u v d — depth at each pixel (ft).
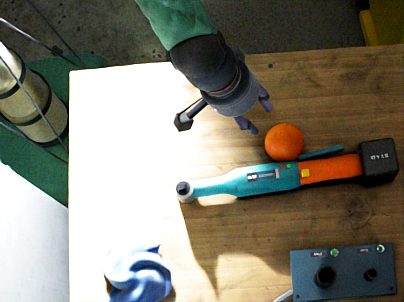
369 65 4.450
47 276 5.276
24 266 4.774
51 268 5.399
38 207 5.213
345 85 4.427
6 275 4.407
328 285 3.790
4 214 4.478
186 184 4.172
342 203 4.211
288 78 4.481
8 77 5.605
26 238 4.874
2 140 7.120
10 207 4.603
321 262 4.076
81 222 4.346
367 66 4.450
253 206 4.264
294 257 4.102
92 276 4.239
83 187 4.411
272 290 4.104
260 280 4.129
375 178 4.057
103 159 4.451
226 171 4.345
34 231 5.068
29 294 4.817
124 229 4.305
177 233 4.264
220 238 4.228
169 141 4.440
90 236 4.314
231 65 3.032
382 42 7.132
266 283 4.120
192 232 4.256
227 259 4.186
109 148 4.469
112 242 4.289
